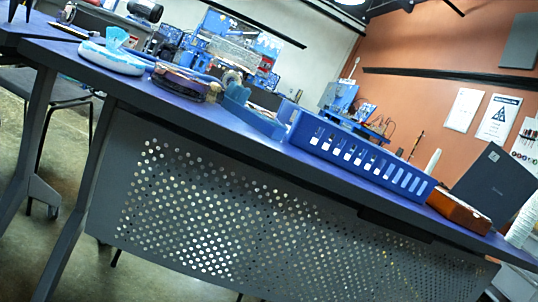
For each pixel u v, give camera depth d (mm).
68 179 1297
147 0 2071
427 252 673
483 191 732
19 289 634
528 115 2575
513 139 2705
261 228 600
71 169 1390
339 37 8729
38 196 773
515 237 771
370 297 692
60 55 349
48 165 1298
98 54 385
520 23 2905
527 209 763
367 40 8141
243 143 410
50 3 1868
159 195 560
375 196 454
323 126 516
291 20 8464
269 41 6092
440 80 4422
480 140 3211
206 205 575
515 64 2889
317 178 435
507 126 2840
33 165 690
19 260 725
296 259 630
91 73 362
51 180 1208
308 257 632
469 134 3435
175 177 553
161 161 542
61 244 624
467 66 3865
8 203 603
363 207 536
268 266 628
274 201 586
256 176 569
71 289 762
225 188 569
